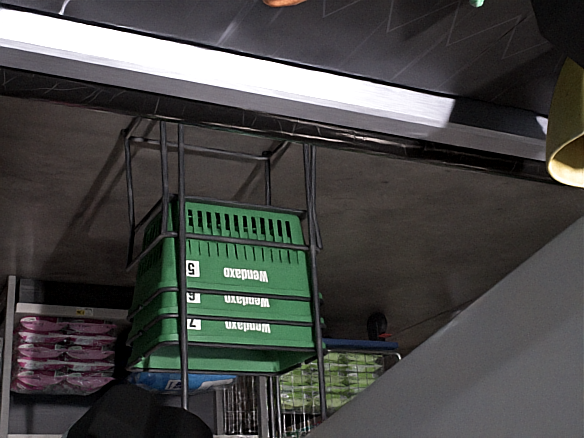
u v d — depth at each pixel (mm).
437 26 494
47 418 3963
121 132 2479
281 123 546
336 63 525
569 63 501
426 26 494
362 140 572
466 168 619
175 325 2049
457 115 575
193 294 2096
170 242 2134
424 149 592
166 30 482
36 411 3952
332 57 518
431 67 536
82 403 4054
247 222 2251
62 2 453
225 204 2236
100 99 500
